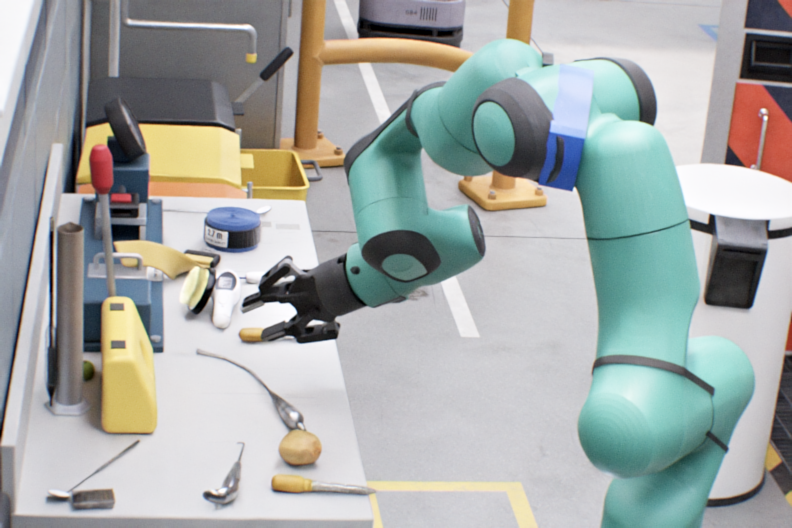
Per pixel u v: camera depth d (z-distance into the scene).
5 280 2.108
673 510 1.878
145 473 2.166
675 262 1.809
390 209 2.186
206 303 2.590
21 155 2.371
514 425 4.248
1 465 2.025
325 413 2.359
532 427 4.245
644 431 1.768
